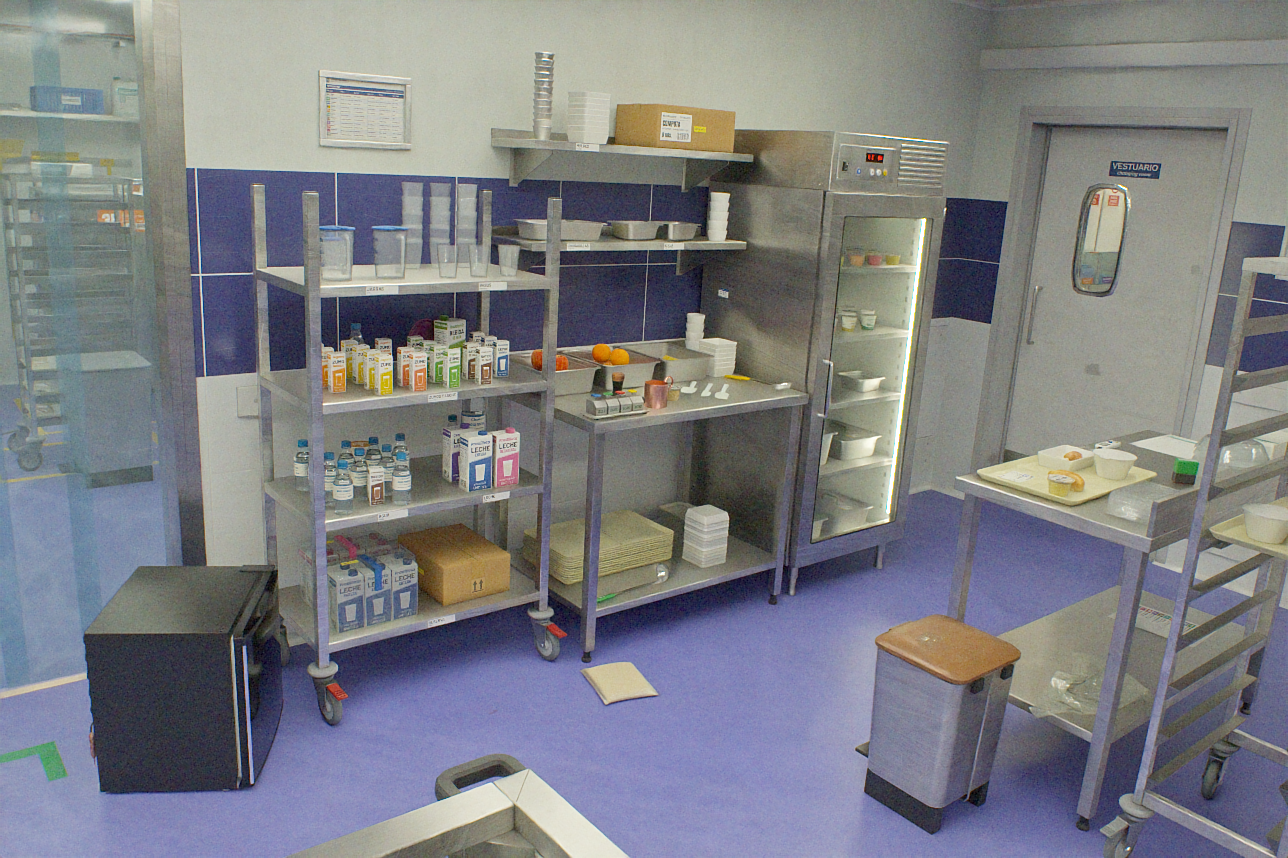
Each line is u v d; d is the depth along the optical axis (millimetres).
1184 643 2531
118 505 4901
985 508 5641
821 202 3884
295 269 3201
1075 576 4728
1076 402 5376
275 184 3261
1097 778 2791
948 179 5410
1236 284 4526
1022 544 5111
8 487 5048
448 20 3489
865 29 4758
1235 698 2966
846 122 4825
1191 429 4751
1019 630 3417
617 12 3901
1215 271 4584
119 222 5582
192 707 2713
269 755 2983
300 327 3424
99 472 5108
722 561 4121
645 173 4165
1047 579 4674
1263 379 2434
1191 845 2802
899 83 4993
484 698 3377
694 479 4660
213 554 3419
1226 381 2382
